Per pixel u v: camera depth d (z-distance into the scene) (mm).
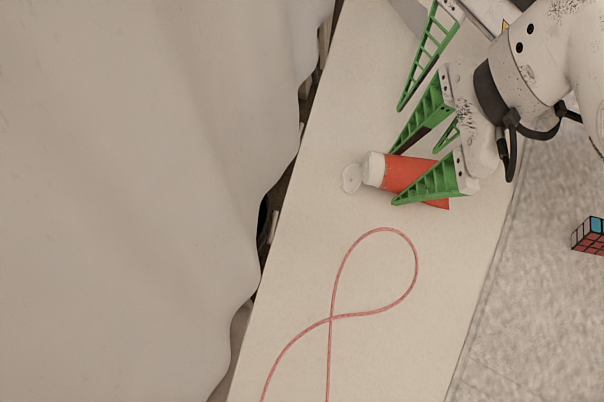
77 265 207
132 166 259
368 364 535
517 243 570
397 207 598
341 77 665
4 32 139
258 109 474
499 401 507
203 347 427
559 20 345
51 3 160
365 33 690
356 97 653
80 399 237
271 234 1353
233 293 517
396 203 574
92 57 194
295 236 590
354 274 572
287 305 562
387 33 688
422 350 537
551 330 530
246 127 475
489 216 588
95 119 214
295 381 532
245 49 398
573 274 552
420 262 573
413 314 552
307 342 547
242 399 527
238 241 449
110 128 228
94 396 255
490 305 546
